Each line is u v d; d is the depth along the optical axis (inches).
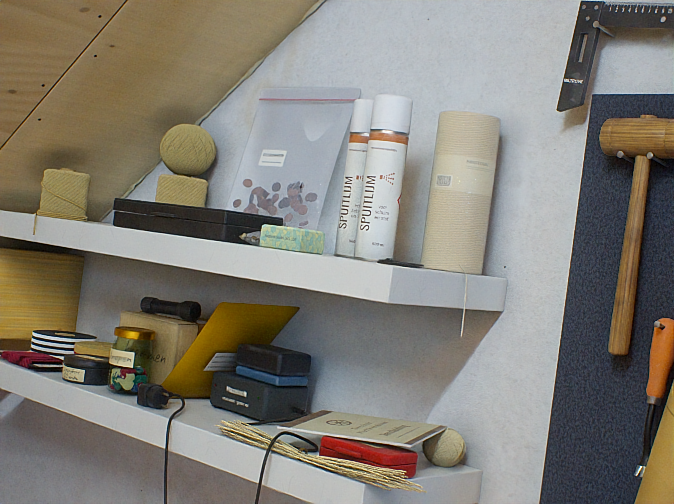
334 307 72.46
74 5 67.65
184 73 77.73
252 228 66.84
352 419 63.84
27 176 82.59
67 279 92.33
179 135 79.33
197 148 79.28
